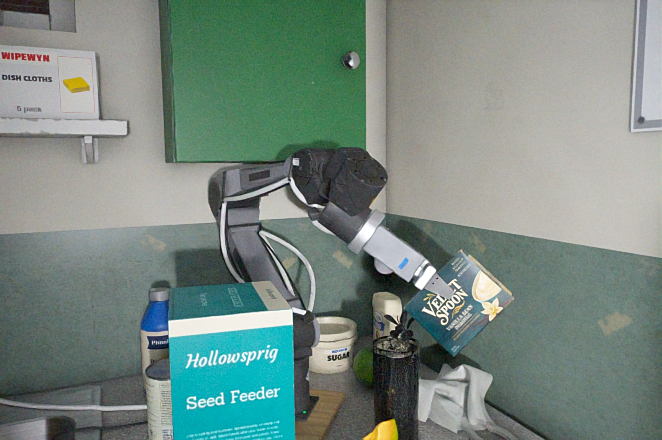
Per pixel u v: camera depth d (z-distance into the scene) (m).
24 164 0.871
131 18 0.919
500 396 0.858
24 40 0.854
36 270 0.893
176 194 0.980
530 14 0.756
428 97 1.002
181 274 0.998
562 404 0.739
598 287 0.675
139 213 0.956
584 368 0.702
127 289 0.959
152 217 0.966
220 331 0.486
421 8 1.008
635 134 0.617
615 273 0.651
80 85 0.806
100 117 0.913
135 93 0.934
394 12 1.100
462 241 0.929
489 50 0.839
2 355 0.884
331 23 0.919
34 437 0.805
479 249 0.887
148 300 0.977
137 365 0.979
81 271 0.923
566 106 0.706
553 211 0.736
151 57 0.939
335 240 1.132
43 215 0.890
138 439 0.746
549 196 0.741
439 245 0.994
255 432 0.507
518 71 0.783
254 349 0.498
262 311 0.497
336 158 0.635
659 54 0.581
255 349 0.498
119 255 0.948
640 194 0.615
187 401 0.484
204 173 0.999
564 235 0.721
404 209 1.104
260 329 0.498
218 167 1.009
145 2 0.926
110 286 0.946
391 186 1.149
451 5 0.922
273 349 0.504
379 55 1.135
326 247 1.124
